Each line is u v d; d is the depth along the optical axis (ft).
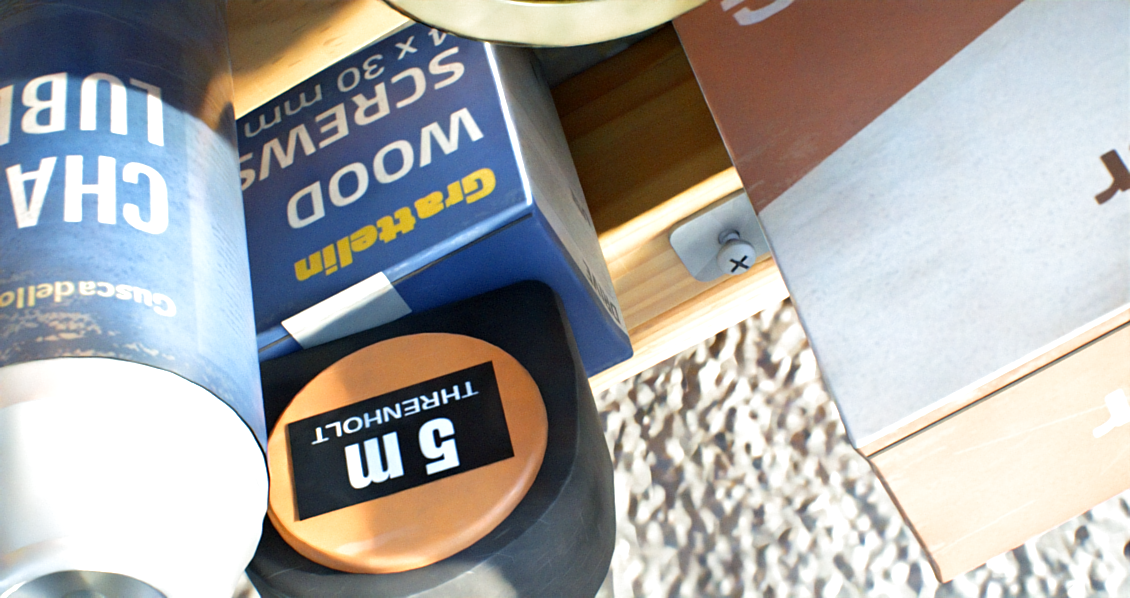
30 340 0.774
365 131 1.189
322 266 1.123
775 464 1.493
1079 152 0.897
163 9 1.001
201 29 1.026
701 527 1.492
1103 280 0.844
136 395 0.771
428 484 1.002
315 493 1.015
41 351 0.769
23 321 0.783
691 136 1.336
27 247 0.820
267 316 1.117
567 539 1.007
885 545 1.394
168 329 0.806
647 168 1.338
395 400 1.051
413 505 0.993
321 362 1.104
